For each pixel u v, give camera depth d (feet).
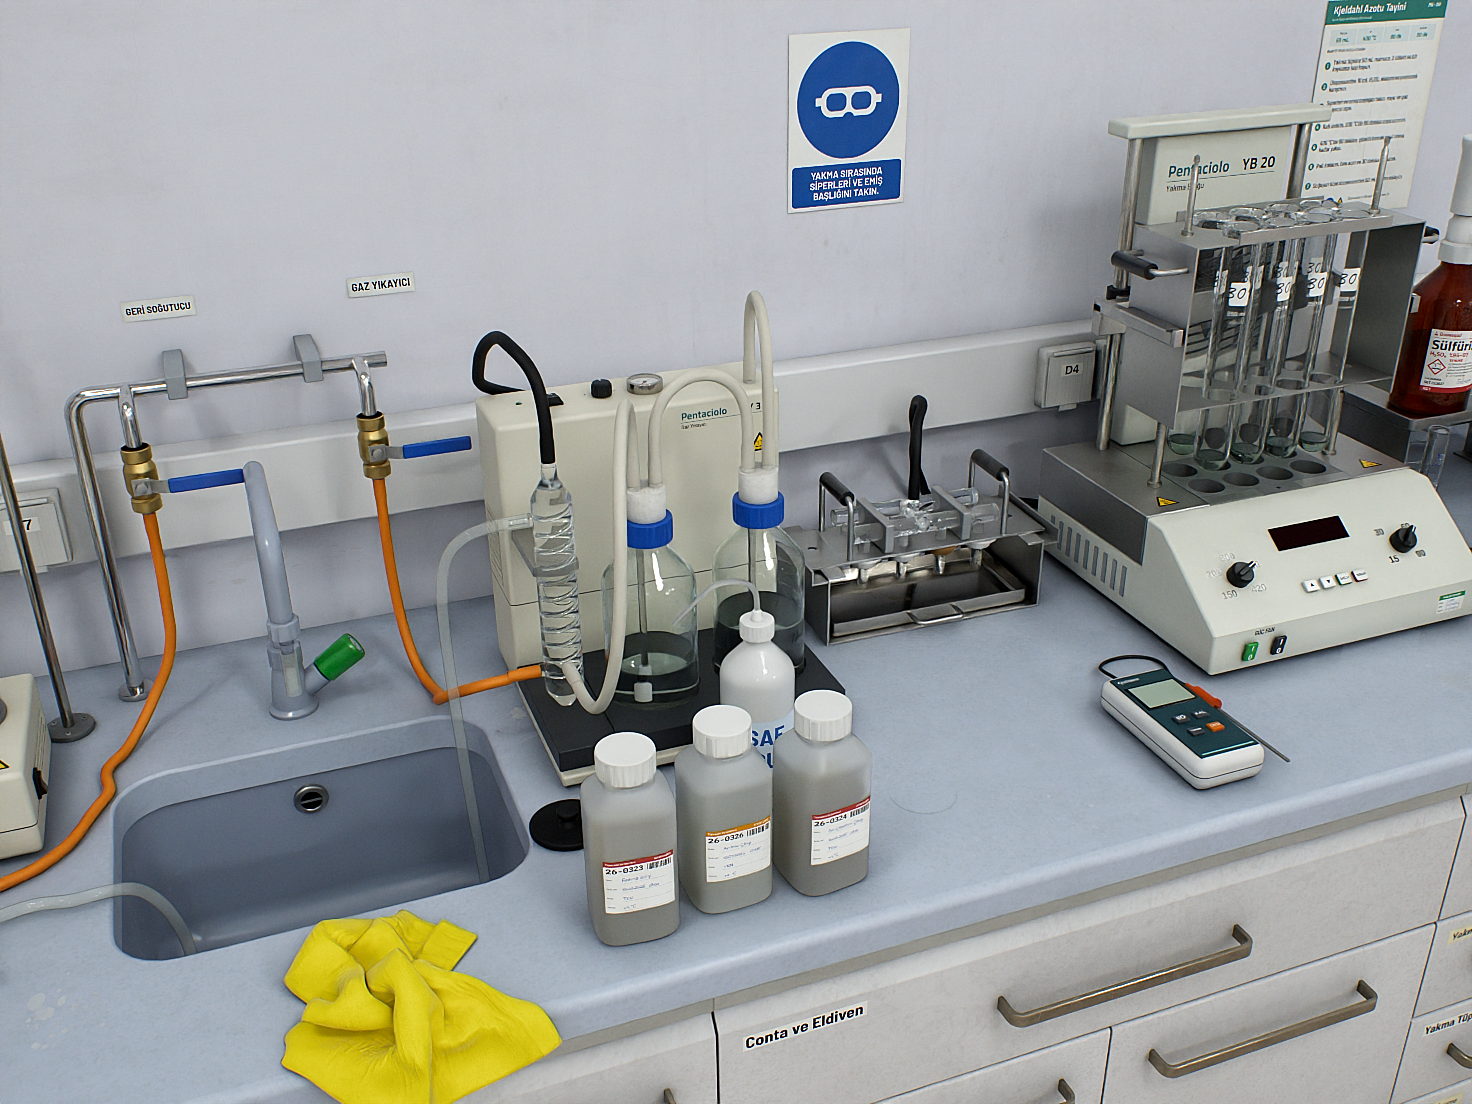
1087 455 6.125
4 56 4.645
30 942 4.182
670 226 5.706
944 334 6.379
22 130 4.751
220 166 5.016
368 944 4.030
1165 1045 5.211
